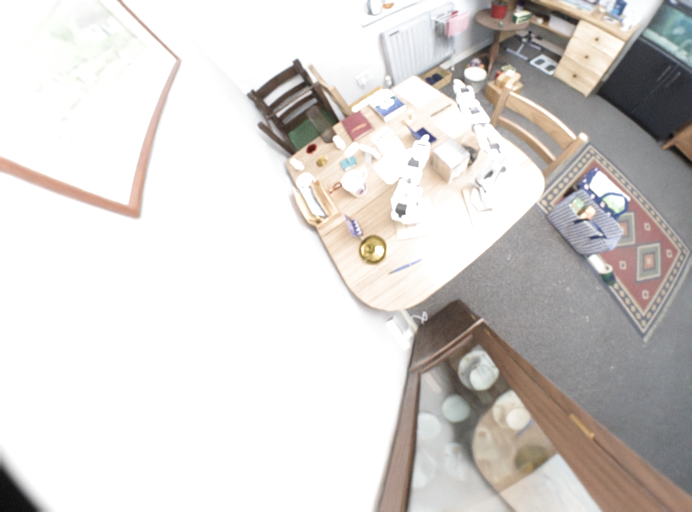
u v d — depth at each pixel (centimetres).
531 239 123.1
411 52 157.1
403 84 105.0
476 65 183.7
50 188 9.0
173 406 10.3
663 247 90.4
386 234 73.1
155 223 21.9
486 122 54.0
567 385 78.4
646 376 61.8
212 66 82.7
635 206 108.8
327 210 76.6
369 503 14.2
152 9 44.8
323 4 101.8
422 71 182.3
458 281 123.5
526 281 113.1
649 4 81.9
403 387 50.6
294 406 21.7
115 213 16.2
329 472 15.8
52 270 7.3
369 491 16.1
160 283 18.0
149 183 24.0
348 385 34.5
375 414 32.7
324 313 48.6
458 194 73.6
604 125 142.1
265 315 31.3
